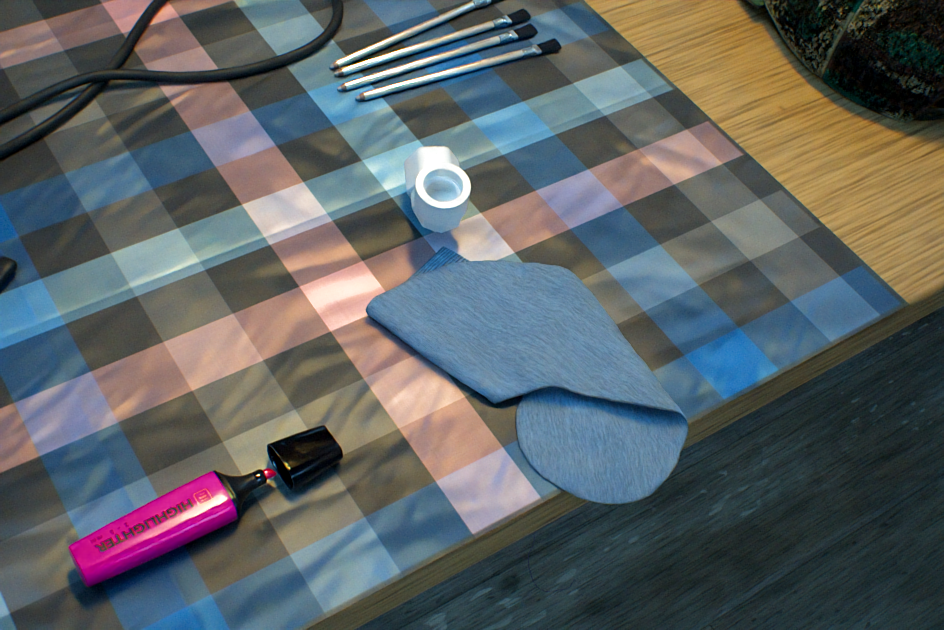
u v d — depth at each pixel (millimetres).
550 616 1390
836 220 749
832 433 1597
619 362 645
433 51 819
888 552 1486
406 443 613
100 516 570
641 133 784
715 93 819
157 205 704
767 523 1498
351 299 671
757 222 741
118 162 724
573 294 671
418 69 806
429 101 786
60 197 701
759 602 1426
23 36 791
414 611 1379
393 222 712
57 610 538
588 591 1415
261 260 684
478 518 589
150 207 702
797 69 845
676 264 711
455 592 1399
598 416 629
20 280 658
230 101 768
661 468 615
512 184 742
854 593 1445
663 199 746
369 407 625
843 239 739
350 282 679
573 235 719
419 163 700
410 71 803
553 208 732
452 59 816
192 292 664
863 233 744
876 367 1677
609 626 1389
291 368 637
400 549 574
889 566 1473
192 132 746
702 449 1561
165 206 704
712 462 1549
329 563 566
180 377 627
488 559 1430
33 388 614
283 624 544
